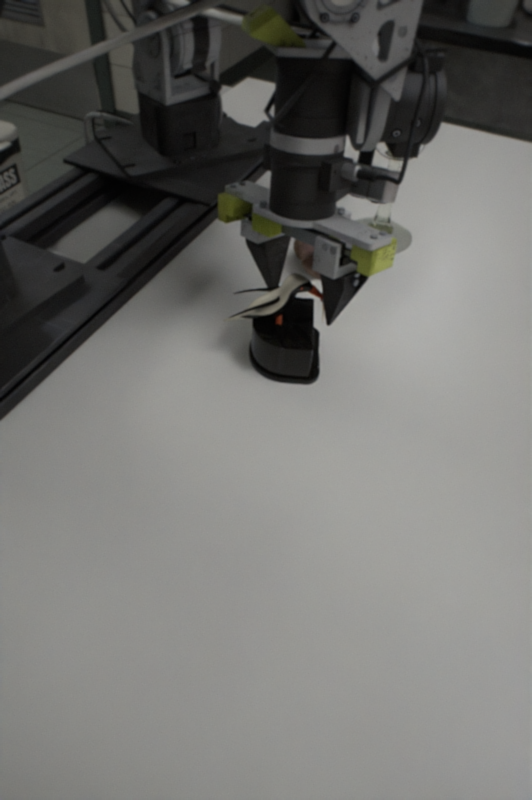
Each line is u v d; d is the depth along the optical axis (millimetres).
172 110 656
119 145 708
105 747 328
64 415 489
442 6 1447
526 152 873
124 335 560
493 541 427
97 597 386
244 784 319
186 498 440
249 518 431
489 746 337
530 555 421
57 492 439
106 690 348
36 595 385
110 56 2619
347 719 343
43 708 340
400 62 374
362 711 346
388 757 331
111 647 365
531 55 1286
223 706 345
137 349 547
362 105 405
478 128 3080
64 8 2559
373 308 605
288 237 525
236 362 542
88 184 673
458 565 413
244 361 543
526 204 766
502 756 334
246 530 424
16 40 2775
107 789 315
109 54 2614
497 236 710
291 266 649
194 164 688
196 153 702
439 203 758
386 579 403
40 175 2537
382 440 486
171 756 326
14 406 489
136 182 666
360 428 494
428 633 379
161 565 403
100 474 451
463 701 352
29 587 388
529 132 1406
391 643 374
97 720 337
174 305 594
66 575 395
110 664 358
